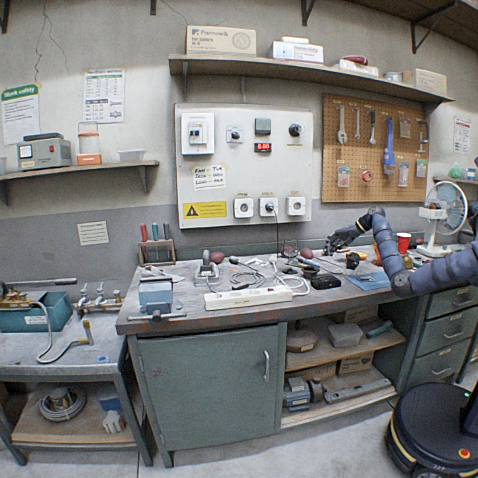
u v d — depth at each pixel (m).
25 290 1.269
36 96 1.045
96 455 1.090
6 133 1.049
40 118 1.083
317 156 1.465
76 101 1.109
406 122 1.466
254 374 0.999
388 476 0.988
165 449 1.038
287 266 1.323
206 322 0.881
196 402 0.976
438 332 1.221
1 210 1.138
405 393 1.202
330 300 0.976
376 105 1.439
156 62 1.152
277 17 1.210
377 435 1.231
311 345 1.216
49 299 1.248
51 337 1.019
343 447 1.187
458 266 0.692
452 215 1.357
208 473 1.069
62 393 1.149
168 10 1.086
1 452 0.955
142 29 1.087
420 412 1.068
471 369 1.598
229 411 1.026
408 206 1.698
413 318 1.233
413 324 1.214
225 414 1.026
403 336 1.297
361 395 1.329
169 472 1.058
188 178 1.237
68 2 0.948
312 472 1.065
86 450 0.980
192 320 0.868
